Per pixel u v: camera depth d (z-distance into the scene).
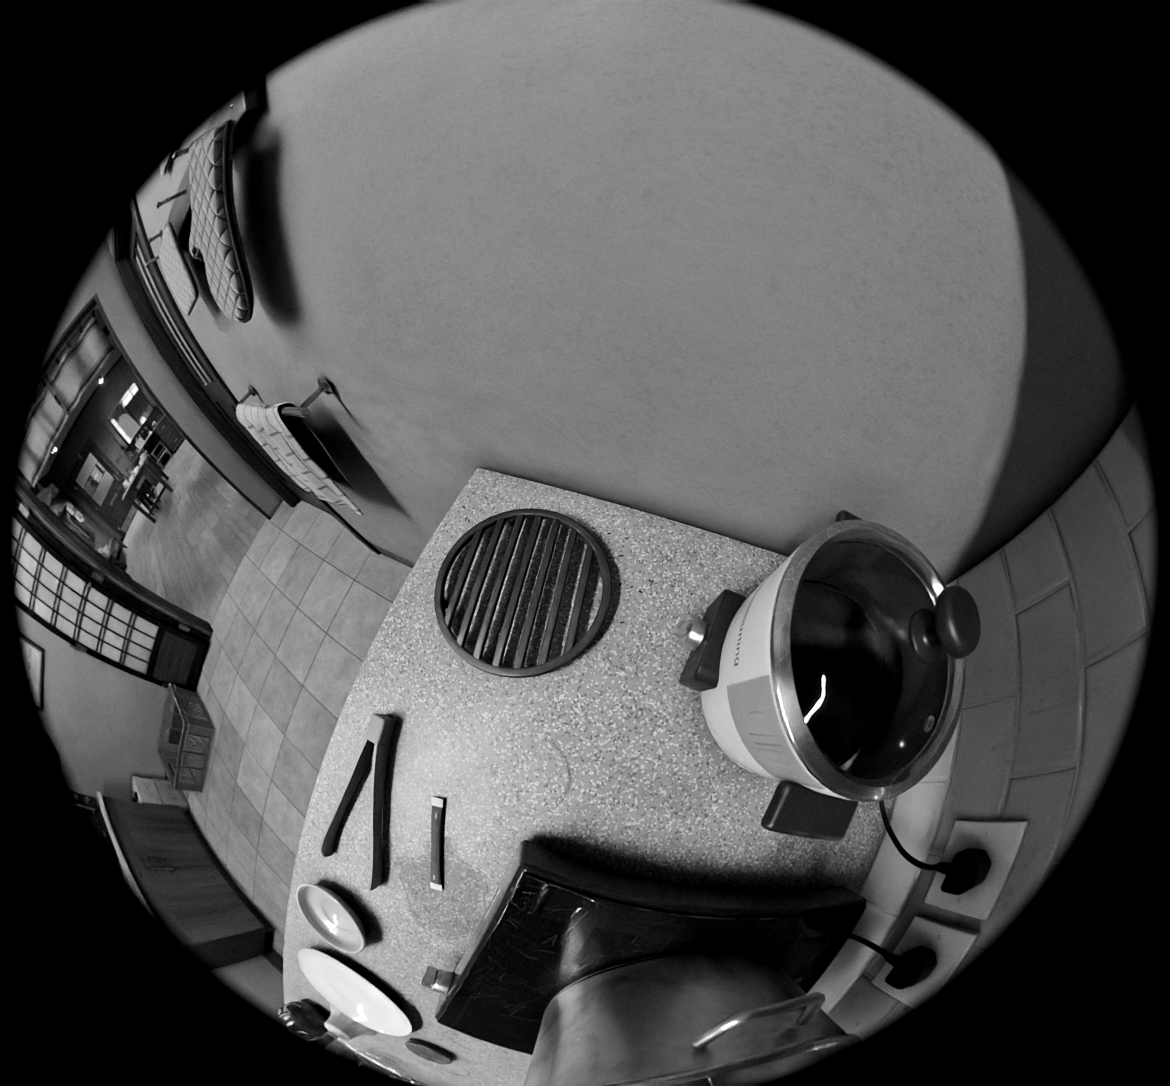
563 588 0.311
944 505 0.176
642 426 0.273
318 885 0.135
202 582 1.361
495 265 0.175
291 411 0.327
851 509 0.243
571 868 0.171
